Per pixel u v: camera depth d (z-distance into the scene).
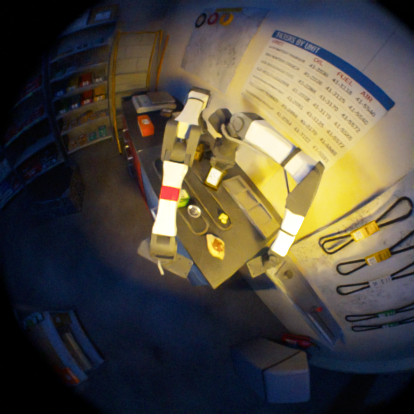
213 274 0.502
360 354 0.587
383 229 0.396
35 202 0.462
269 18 0.293
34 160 0.511
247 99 0.632
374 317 0.446
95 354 0.371
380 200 0.381
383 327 0.388
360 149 0.394
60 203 0.715
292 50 0.356
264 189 0.819
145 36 0.733
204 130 0.568
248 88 0.595
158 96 0.840
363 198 0.450
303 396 0.319
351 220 0.499
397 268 0.360
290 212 0.372
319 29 0.223
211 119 0.386
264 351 0.824
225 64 0.589
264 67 0.481
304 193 0.307
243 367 0.738
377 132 0.318
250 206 0.717
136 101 0.751
